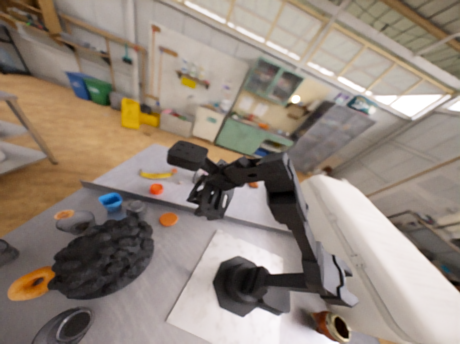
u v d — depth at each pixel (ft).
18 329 1.085
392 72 9.221
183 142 0.652
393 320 1.503
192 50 7.664
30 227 1.564
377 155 10.464
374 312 1.610
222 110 9.002
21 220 3.544
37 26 7.019
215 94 9.204
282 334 1.581
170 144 8.645
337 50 9.281
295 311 1.796
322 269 0.787
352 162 12.027
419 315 1.414
